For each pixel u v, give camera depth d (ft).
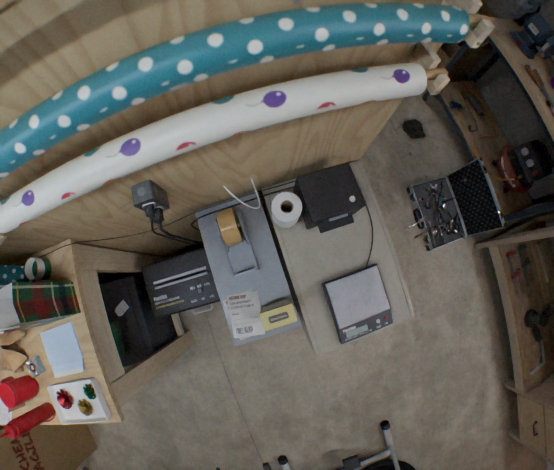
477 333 4.756
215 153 1.774
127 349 3.504
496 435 4.237
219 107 1.000
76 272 2.164
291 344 4.823
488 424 4.317
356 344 4.803
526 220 4.664
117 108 0.690
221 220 2.266
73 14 0.508
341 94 1.044
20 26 0.445
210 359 4.776
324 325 2.569
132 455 4.330
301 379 4.699
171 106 1.145
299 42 0.679
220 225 2.252
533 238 3.361
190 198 2.454
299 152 2.221
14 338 1.854
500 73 4.276
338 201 2.355
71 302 2.014
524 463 3.980
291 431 4.497
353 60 1.181
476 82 5.109
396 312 2.578
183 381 4.691
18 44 0.489
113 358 2.342
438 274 5.006
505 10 3.326
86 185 1.020
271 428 4.514
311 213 2.338
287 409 4.589
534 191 4.497
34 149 0.658
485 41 3.992
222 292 2.601
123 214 2.219
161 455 4.357
